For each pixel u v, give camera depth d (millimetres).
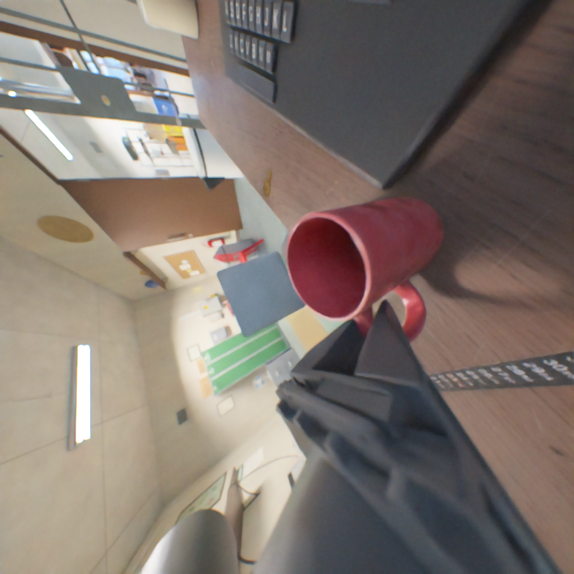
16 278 1558
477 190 81
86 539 1278
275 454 1730
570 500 95
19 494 1072
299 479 54
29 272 1688
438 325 121
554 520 105
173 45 1223
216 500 1584
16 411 1209
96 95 628
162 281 3206
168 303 3467
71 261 2101
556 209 66
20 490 1082
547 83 58
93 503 1408
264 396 2917
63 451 1364
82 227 1860
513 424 105
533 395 92
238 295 731
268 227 1840
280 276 813
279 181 234
